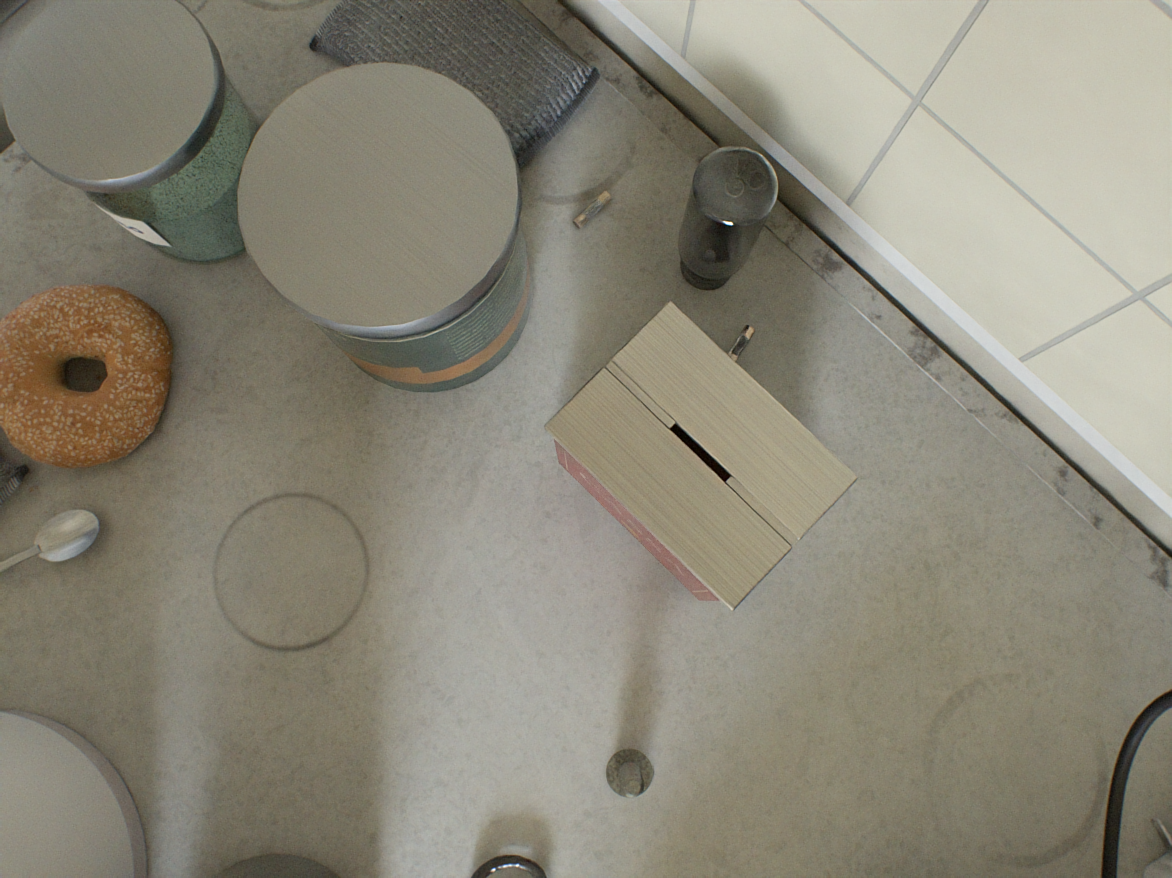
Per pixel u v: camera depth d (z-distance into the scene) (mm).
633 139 511
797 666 470
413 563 477
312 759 462
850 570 476
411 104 375
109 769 455
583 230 504
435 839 457
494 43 502
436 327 383
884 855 456
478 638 472
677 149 510
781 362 493
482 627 472
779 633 472
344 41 503
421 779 461
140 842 450
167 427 488
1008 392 482
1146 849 456
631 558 478
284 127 374
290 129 374
